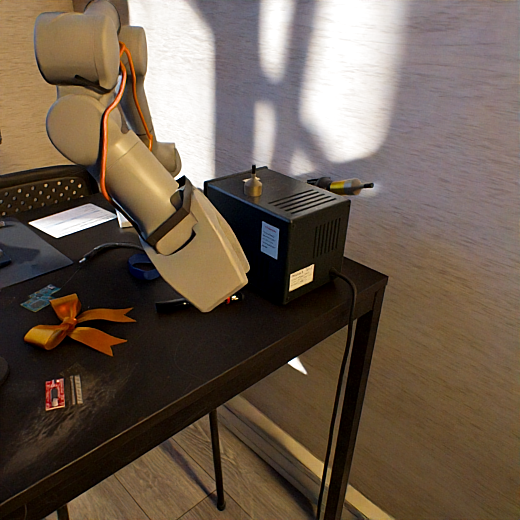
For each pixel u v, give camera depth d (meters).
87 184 1.195
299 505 1.295
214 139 1.215
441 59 0.763
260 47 1.020
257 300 0.791
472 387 0.897
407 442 1.053
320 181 0.849
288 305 0.781
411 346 0.969
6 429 0.548
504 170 0.744
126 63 0.687
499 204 0.765
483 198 0.780
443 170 0.814
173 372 0.637
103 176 0.514
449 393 0.938
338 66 0.899
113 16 0.583
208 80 1.166
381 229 0.938
